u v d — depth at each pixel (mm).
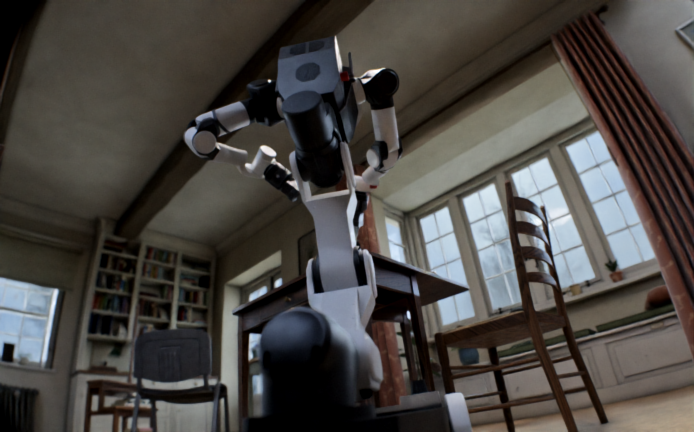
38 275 3574
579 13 2528
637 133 1987
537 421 2013
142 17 2221
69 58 2341
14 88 2307
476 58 2943
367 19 2527
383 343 2816
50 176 3381
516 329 1350
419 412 560
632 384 2092
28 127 2781
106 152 3256
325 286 1060
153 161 3484
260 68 2522
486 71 2960
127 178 3637
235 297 5029
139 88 2717
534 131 3268
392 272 1448
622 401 2071
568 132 3285
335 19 2261
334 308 966
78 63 2398
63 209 3898
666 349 2028
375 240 3167
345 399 550
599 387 2221
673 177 1818
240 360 1621
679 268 1780
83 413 3176
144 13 2200
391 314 1921
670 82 2027
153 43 2408
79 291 3912
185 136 1241
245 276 4840
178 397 2370
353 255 1067
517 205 1423
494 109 2957
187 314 4651
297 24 2286
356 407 522
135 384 2697
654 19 2163
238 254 4939
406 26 2616
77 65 2410
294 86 1115
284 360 534
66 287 3764
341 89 1133
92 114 2838
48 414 3195
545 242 1521
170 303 4562
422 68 2978
